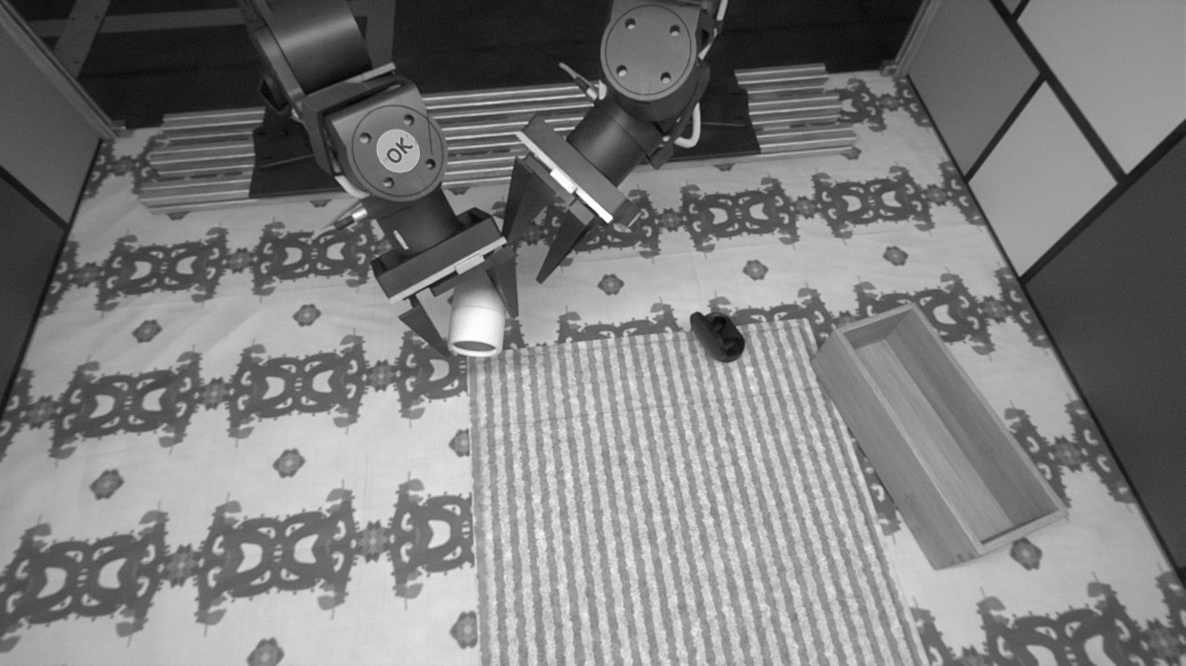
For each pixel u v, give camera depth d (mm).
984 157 809
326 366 710
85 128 848
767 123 894
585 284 767
